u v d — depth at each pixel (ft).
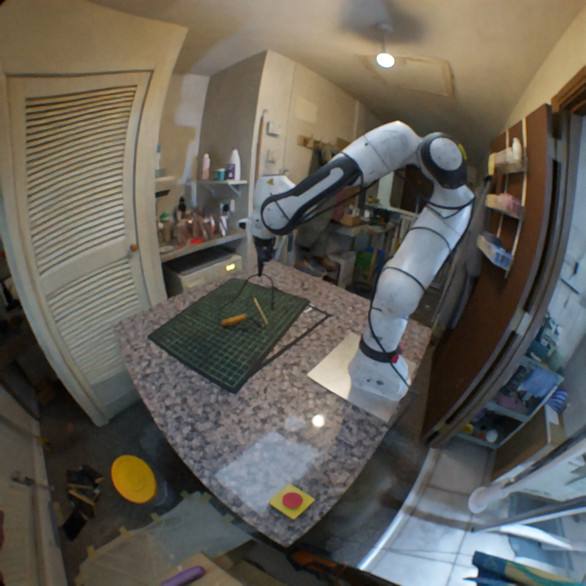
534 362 1.983
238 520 2.097
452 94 2.875
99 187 2.010
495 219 3.187
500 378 2.265
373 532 1.895
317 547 1.670
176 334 2.551
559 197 0.964
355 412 1.912
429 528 1.621
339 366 2.399
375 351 1.987
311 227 6.137
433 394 4.400
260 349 2.547
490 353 2.421
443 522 1.628
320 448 1.570
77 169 1.486
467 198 1.173
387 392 2.057
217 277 5.051
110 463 2.091
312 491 1.208
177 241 4.024
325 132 5.689
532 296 1.770
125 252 2.849
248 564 0.746
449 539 1.157
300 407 1.938
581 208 1.065
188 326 2.718
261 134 3.980
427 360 5.999
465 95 2.573
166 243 4.146
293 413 1.872
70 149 1.160
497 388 2.350
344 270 8.326
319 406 1.962
